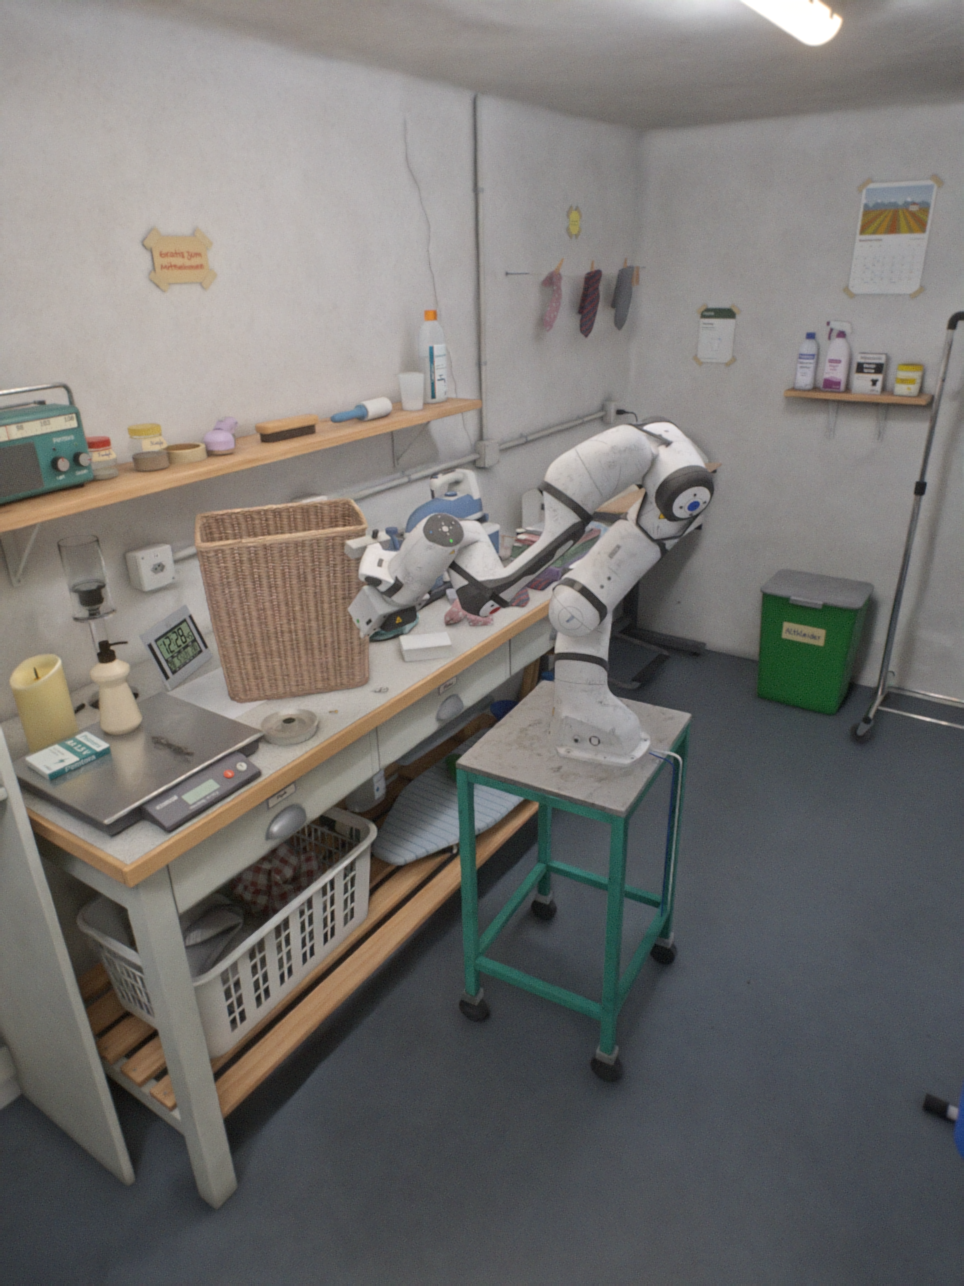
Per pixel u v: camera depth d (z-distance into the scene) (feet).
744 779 9.902
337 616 5.652
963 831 8.935
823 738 10.695
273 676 5.709
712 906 7.990
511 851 8.793
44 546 5.601
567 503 4.708
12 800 4.383
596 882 7.370
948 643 11.170
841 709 11.360
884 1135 5.891
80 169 5.258
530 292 9.718
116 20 5.235
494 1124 6.028
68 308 5.389
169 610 6.537
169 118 5.676
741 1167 5.707
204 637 6.796
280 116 6.386
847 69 7.536
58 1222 5.473
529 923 7.838
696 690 11.941
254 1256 5.261
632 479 4.750
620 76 7.581
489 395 9.492
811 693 11.233
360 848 6.483
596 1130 5.970
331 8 5.335
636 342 12.063
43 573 5.632
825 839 8.863
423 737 6.334
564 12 5.560
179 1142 5.955
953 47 6.789
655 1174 5.676
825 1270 5.120
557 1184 5.629
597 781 5.585
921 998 6.960
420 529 4.668
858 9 5.637
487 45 6.387
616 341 11.728
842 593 10.748
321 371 7.288
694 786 9.793
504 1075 6.387
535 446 10.537
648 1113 6.080
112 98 5.334
